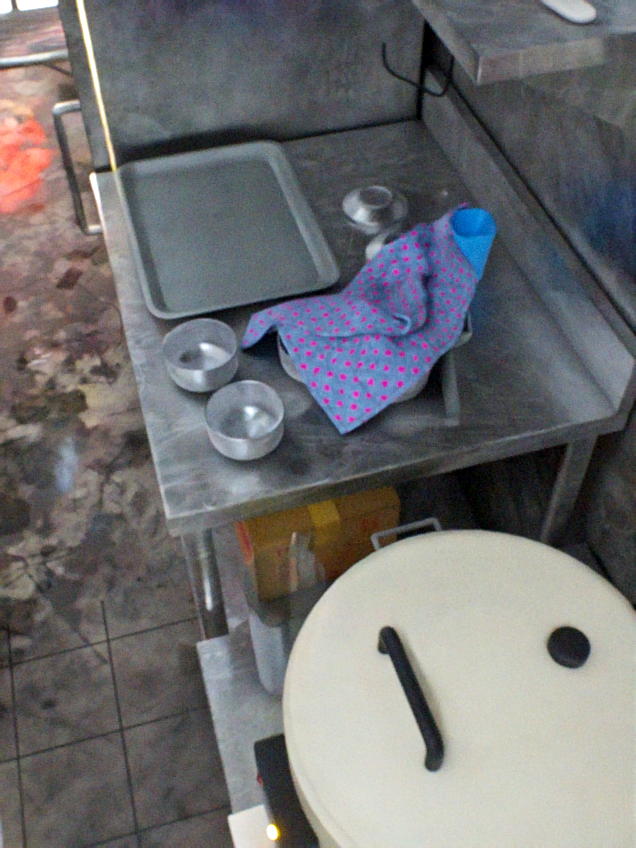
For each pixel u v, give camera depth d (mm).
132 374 2461
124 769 1784
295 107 1618
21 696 1882
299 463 1181
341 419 1212
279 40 1520
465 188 1555
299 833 996
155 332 1339
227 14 1464
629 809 894
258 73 1552
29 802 1745
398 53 1597
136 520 2158
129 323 1352
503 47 839
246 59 1528
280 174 1576
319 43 1543
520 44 842
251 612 1775
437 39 1607
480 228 1374
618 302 1210
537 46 841
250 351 1312
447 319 1299
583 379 1270
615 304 1219
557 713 938
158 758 1797
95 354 2510
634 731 939
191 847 1690
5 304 2644
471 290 1318
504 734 925
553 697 949
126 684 1896
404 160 1609
